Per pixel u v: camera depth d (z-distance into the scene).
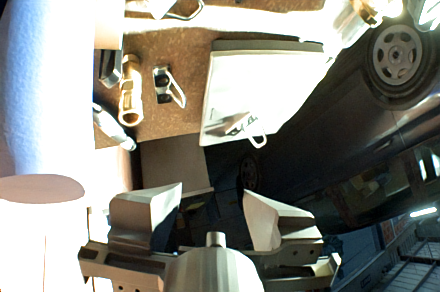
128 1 0.198
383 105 1.651
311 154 2.428
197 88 0.384
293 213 0.131
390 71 1.684
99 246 0.105
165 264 0.111
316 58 0.332
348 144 2.005
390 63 1.600
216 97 0.347
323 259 0.138
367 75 1.972
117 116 0.362
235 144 3.219
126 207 0.109
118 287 0.109
